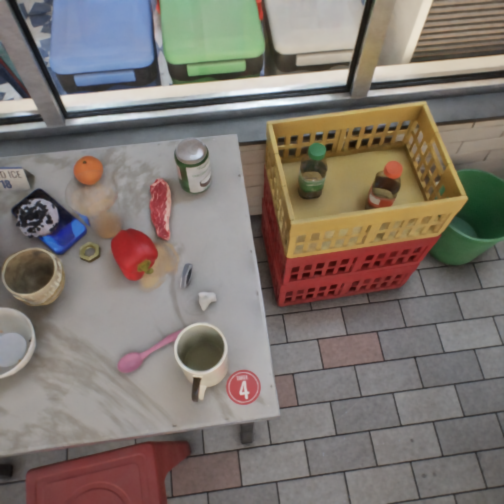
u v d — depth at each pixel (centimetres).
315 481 146.1
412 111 138.3
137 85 159.1
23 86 188.5
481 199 175.1
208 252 97.6
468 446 150.8
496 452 150.2
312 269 146.1
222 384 86.0
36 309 91.9
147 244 91.0
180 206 102.3
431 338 166.0
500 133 161.6
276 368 161.0
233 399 84.9
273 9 160.6
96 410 83.9
